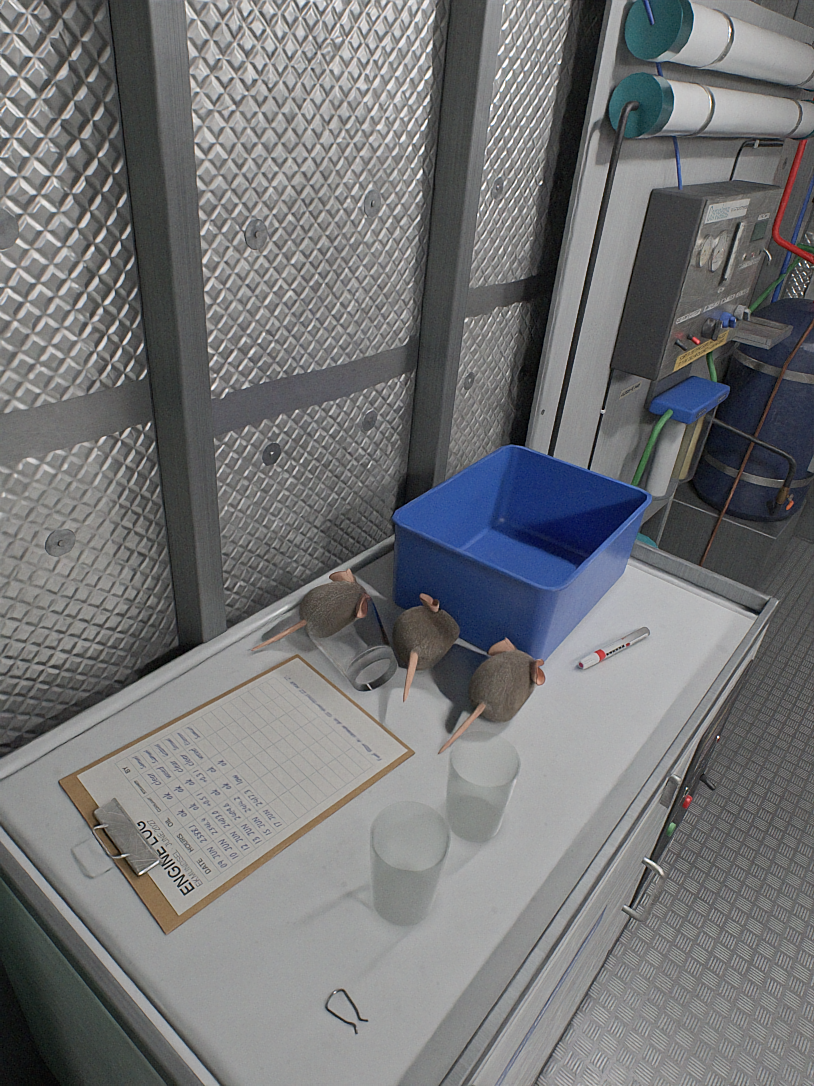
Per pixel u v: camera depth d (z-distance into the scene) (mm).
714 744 1219
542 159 1266
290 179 868
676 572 1226
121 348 782
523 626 957
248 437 982
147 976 630
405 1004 627
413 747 868
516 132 1176
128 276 758
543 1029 892
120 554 891
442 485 1114
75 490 807
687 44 1183
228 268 849
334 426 1109
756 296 2673
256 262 878
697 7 1184
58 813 753
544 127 1228
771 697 2246
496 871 741
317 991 630
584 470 1202
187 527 902
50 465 772
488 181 1171
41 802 762
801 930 1612
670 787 871
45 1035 930
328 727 878
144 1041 561
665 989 1480
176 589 983
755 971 1527
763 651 2434
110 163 698
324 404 1076
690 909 1632
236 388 932
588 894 704
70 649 887
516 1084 901
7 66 601
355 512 1243
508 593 948
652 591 1187
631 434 2011
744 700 2224
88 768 799
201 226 800
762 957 1553
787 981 1515
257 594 1123
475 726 905
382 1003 626
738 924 1611
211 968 638
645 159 1420
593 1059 1361
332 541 1225
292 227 898
